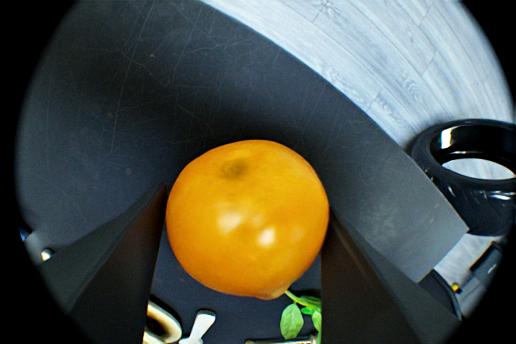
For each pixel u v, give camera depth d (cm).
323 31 71.6
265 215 5.8
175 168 11.1
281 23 69.4
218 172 6.9
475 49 75.3
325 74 78.8
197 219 5.8
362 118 11.0
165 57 8.8
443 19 69.1
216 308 17.0
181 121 10.2
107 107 9.3
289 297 17.0
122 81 8.9
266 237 5.6
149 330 14.7
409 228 15.2
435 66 79.1
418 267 18.3
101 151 10.2
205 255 5.7
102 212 11.8
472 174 110.5
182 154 10.9
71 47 7.6
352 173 12.3
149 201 6.2
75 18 7.0
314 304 15.7
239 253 5.6
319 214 6.7
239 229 5.8
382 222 14.3
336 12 68.5
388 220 14.4
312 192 6.8
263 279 5.7
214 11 8.2
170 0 7.7
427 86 83.2
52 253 12.8
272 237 5.6
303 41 72.9
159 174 11.2
